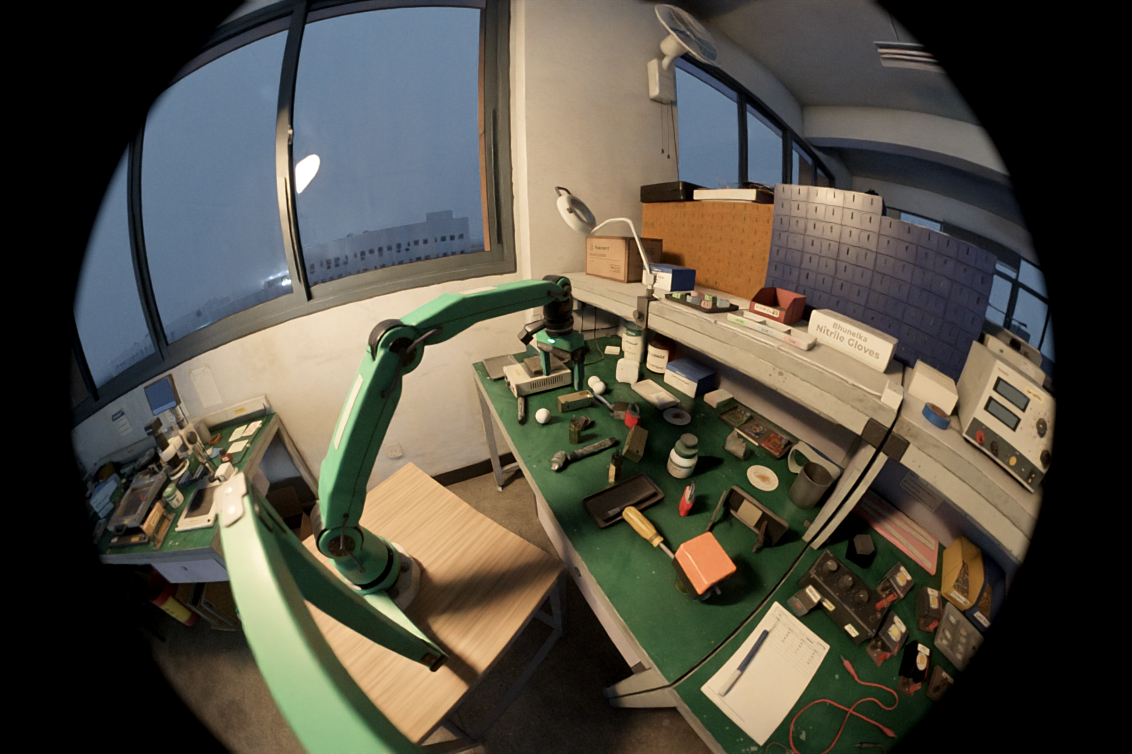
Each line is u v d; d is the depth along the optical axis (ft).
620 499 1.934
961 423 0.578
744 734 0.515
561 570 1.777
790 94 4.614
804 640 0.831
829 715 0.393
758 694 0.674
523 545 1.949
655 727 1.708
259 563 0.239
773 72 3.925
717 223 3.036
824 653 0.712
